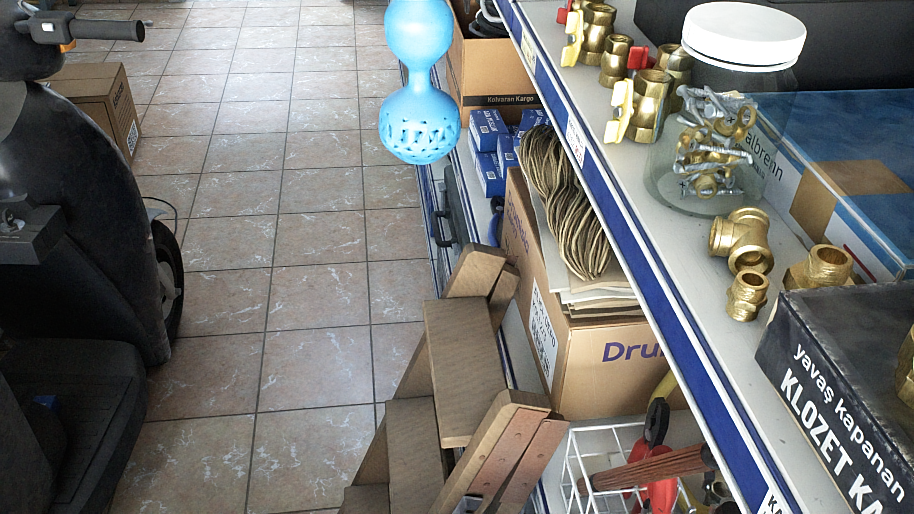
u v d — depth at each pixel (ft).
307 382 7.230
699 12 1.720
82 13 14.790
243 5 15.428
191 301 8.113
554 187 3.413
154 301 5.762
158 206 9.537
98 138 5.039
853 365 1.220
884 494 1.122
